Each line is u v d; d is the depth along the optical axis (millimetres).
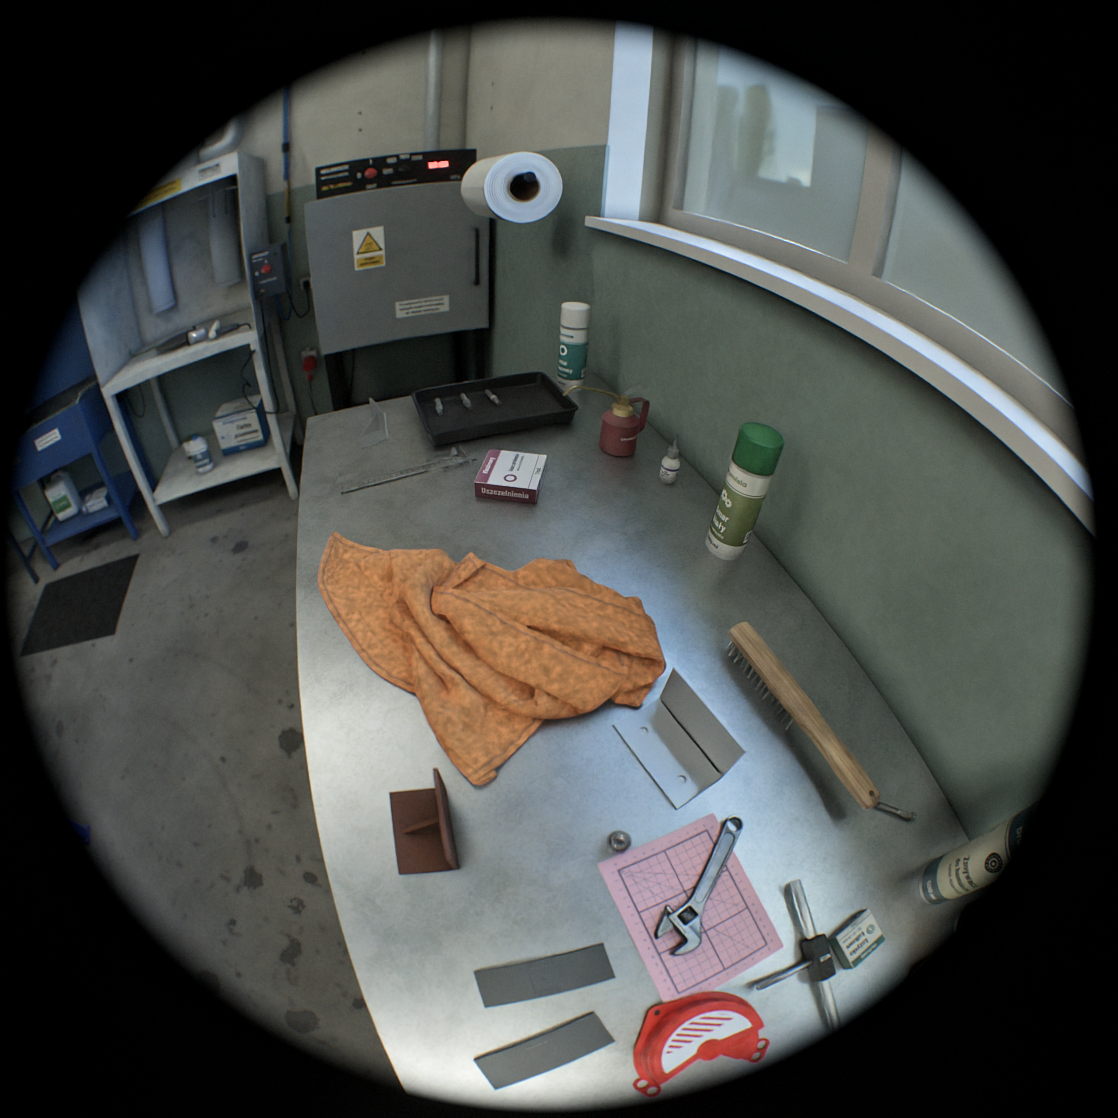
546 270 1290
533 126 1057
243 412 1990
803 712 484
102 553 1855
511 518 753
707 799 453
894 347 397
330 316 1621
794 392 601
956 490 390
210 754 1251
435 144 1570
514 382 1066
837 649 595
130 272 1395
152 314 1630
